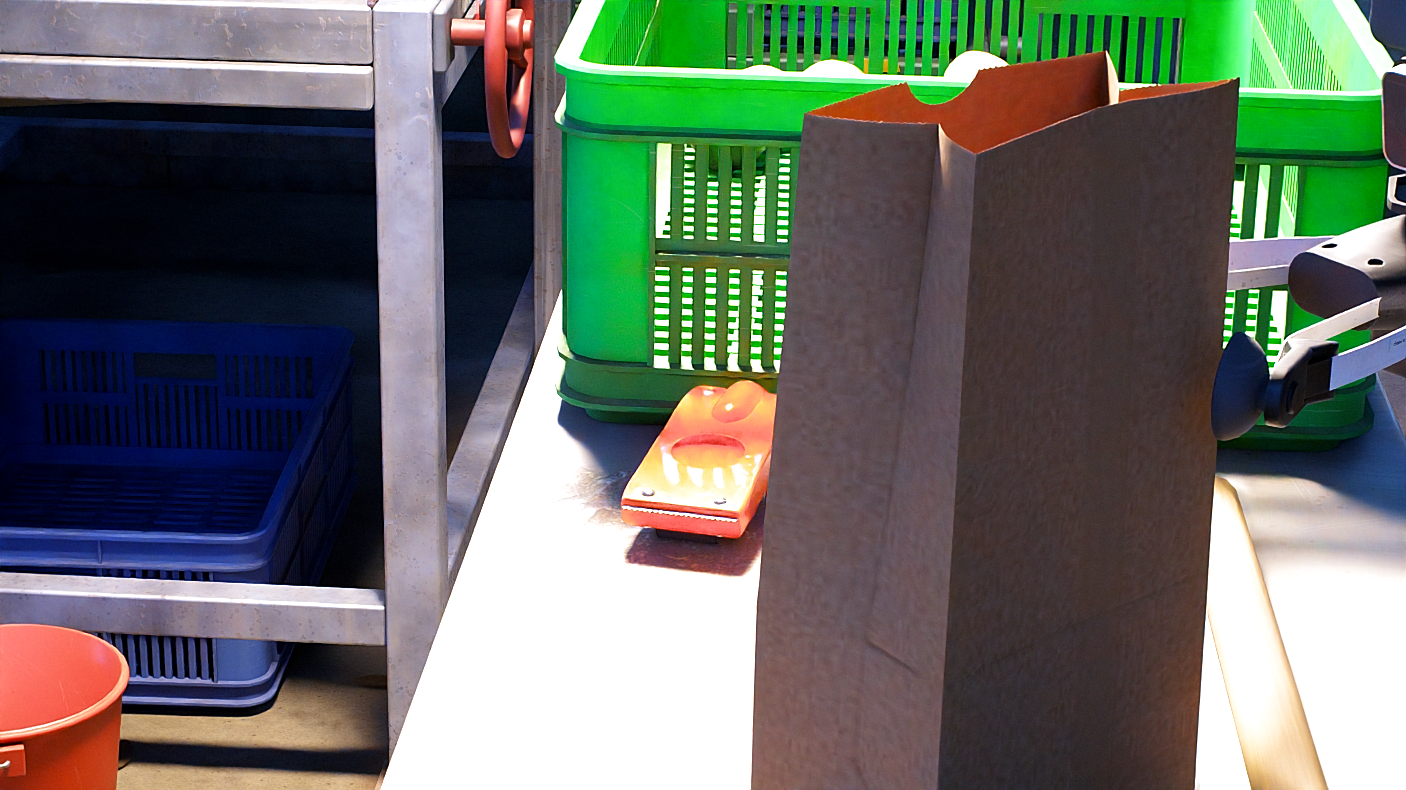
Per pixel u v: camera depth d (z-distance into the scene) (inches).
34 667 99.75
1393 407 142.92
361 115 174.54
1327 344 41.66
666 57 78.87
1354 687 47.79
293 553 114.55
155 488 129.07
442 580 101.19
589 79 55.49
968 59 77.21
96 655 98.54
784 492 40.64
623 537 52.93
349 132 159.21
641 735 45.61
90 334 129.34
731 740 45.50
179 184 174.62
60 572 121.75
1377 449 57.89
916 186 38.75
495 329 151.55
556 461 56.56
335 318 152.77
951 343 37.97
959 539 38.61
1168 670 42.92
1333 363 41.73
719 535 52.13
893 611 40.01
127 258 161.74
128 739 107.74
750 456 53.35
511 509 54.27
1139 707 42.65
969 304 37.50
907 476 39.56
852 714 41.00
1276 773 41.72
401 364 97.91
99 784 95.40
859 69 76.14
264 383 129.92
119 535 106.95
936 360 38.46
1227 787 44.47
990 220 37.46
